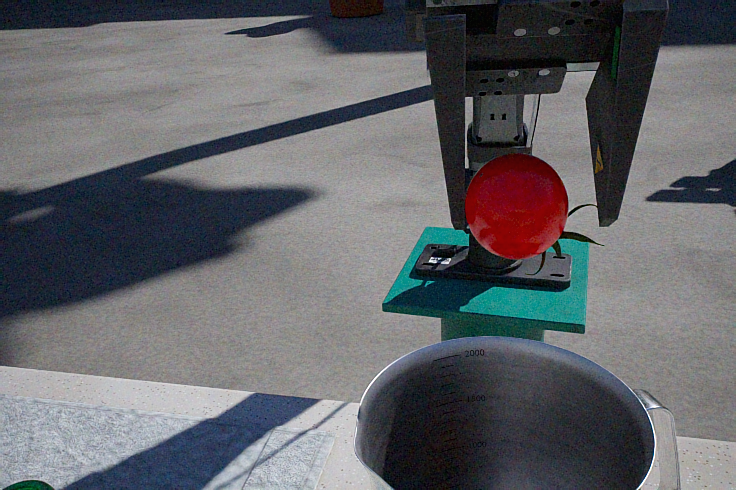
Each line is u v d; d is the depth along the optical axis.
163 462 0.555
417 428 0.420
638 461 0.343
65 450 0.575
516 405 0.425
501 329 0.810
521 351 0.410
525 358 0.411
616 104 0.302
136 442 0.579
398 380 0.398
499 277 0.810
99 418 0.611
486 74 0.337
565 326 0.726
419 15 0.398
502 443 0.438
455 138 0.313
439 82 0.304
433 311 0.769
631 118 0.304
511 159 0.306
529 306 0.760
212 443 0.572
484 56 0.328
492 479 0.450
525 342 0.409
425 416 0.421
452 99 0.306
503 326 0.808
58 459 0.566
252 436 0.577
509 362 0.415
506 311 0.753
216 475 0.538
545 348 0.404
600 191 0.329
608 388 0.375
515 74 0.337
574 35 0.312
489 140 0.721
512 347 0.412
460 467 0.446
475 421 0.434
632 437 0.354
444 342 0.412
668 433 0.385
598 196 0.333
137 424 0.600
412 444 0.421
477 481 0.451
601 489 0.393
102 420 0.608
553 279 0.793
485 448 0.441
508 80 0.342
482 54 0.326
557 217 0.299
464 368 0.419
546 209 0.295
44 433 0.597
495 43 0.318
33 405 0.635
